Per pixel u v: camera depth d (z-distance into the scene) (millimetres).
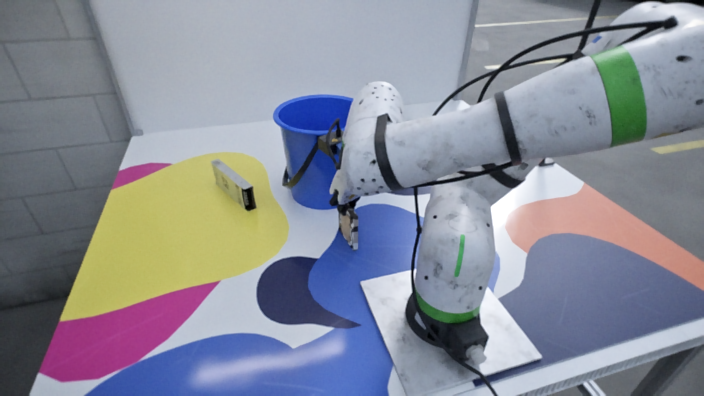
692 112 428
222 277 902
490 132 516
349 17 1519
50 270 1807
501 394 681
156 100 1483
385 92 680
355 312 820
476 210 699
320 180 1055
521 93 501
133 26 1330
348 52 1595
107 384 690
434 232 667
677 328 797
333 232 1039
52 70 1370
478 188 752
